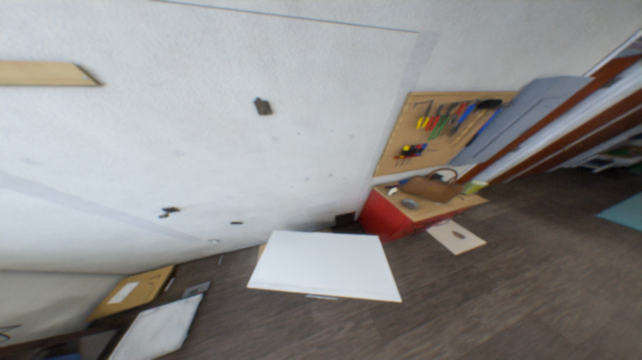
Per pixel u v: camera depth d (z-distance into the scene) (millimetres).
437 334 804
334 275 606
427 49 433
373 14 341
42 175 417
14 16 229
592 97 1081
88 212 561
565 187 2122
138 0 247
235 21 293
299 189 843
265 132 502
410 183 878
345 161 754
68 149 386
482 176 1848
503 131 819
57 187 456
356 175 894
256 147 540
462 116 661
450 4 366
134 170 481
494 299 939
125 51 285
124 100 340
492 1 385
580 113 1140
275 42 333
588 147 2020
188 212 730
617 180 2255
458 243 1322
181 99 368
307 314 901
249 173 634
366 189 1090
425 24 384
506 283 1020
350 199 1160
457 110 658
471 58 495
